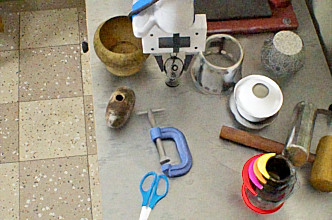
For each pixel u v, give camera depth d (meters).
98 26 1.099
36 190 1.836
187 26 0.929
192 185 1.019
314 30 1.226
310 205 1.009
